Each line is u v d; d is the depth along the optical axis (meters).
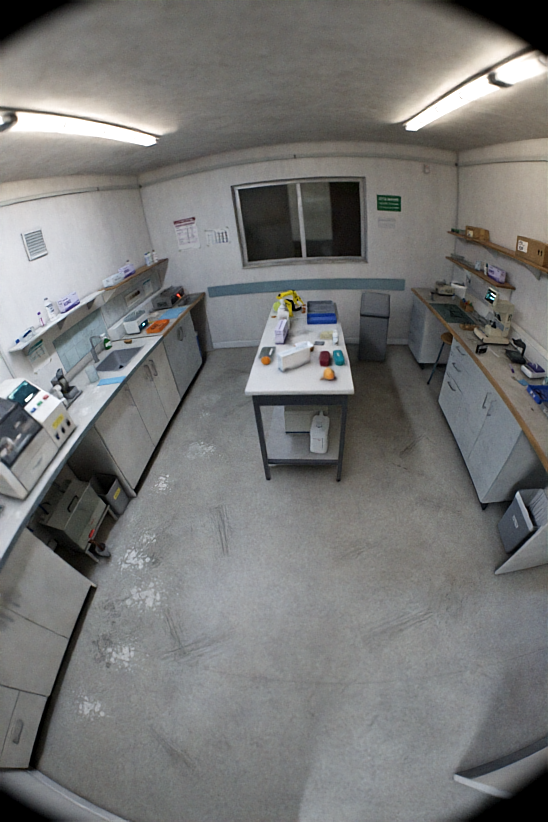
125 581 1.818
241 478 2.482
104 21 0.265
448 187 2.510
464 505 1.947
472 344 2.049
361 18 0.366
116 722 1.031
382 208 2.880
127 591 1.757
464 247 2.740
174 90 0.916
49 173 1.579
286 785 0.752
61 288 2.136
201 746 0.959
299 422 2.398
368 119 1.598
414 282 3.391
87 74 0.529
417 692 1.059
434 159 2.332
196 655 1.411
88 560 1.951
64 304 2.078
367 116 1.525
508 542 1.551
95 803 0.537
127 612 1.633
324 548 1.906
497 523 1.756
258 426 2.071
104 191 2.418
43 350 2.019
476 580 1.487
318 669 1.290
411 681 1.121
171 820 0.541
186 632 1.530
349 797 0.639
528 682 0.842
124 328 2.998
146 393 2.591
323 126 1.887
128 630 1.532
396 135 1.993
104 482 2.320
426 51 0.488
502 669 0.984
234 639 1.485
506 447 1.534
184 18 0.358
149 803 0.619
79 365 2.446
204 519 2.200
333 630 1.463
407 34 0.405
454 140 1.761
